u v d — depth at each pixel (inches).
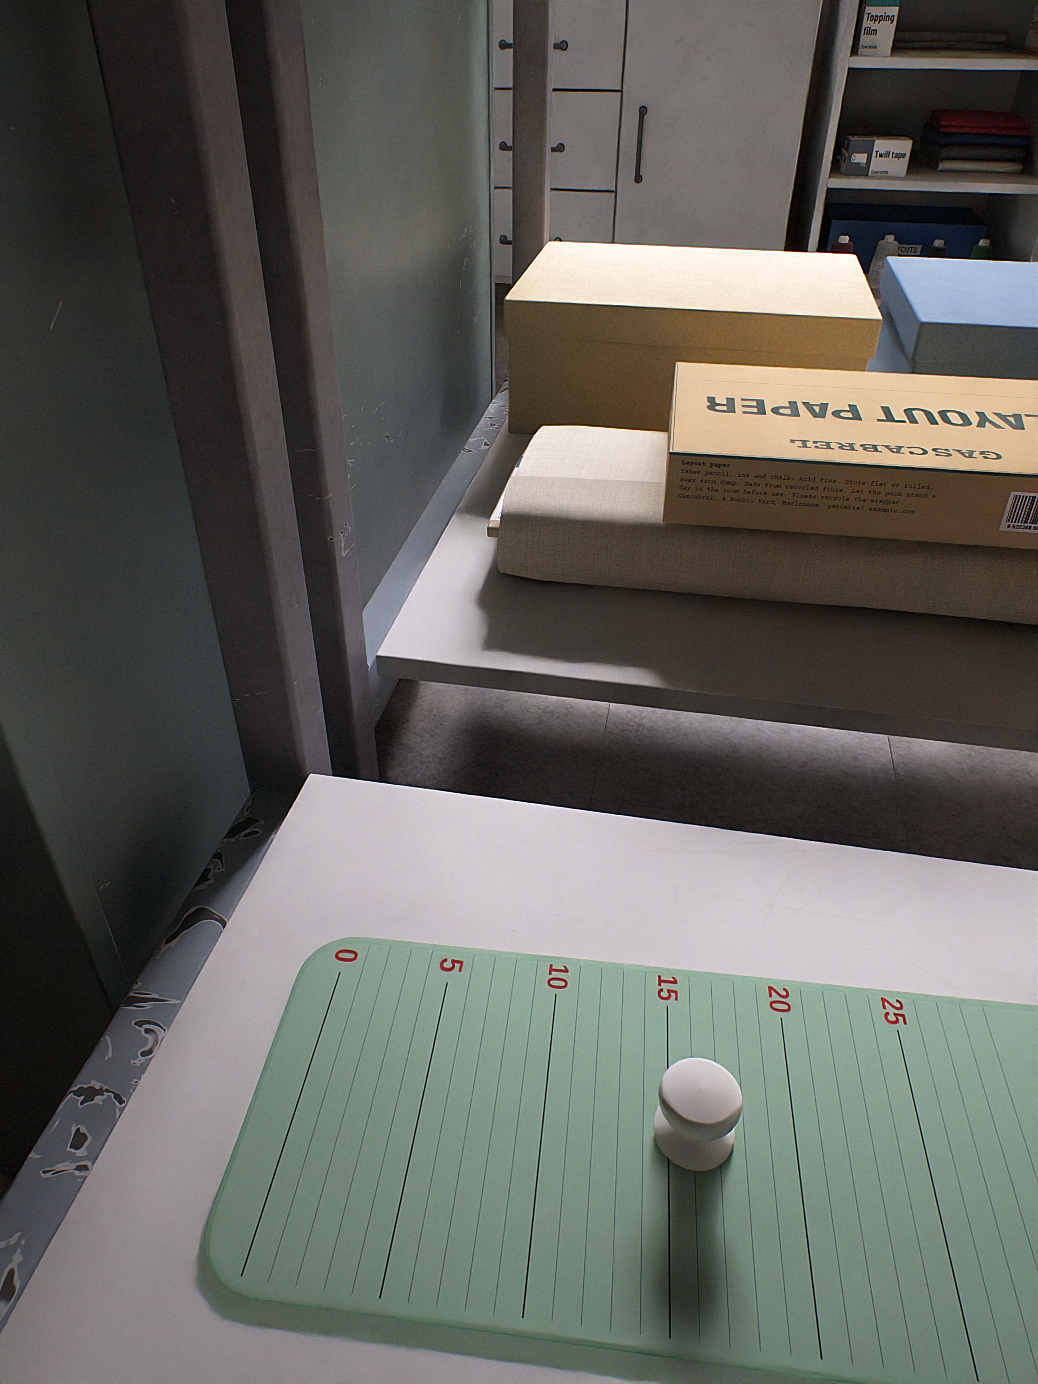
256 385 17.77
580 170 83.93
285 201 18.40
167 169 15.36
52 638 17.03
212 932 19.54
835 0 87.39
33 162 15.19
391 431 34.81
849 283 38.38
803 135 101.89
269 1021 17.01
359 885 19.59
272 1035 16.78
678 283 38.32
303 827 20.94
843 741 41.46
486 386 49.56
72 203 16.22
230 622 20.41
